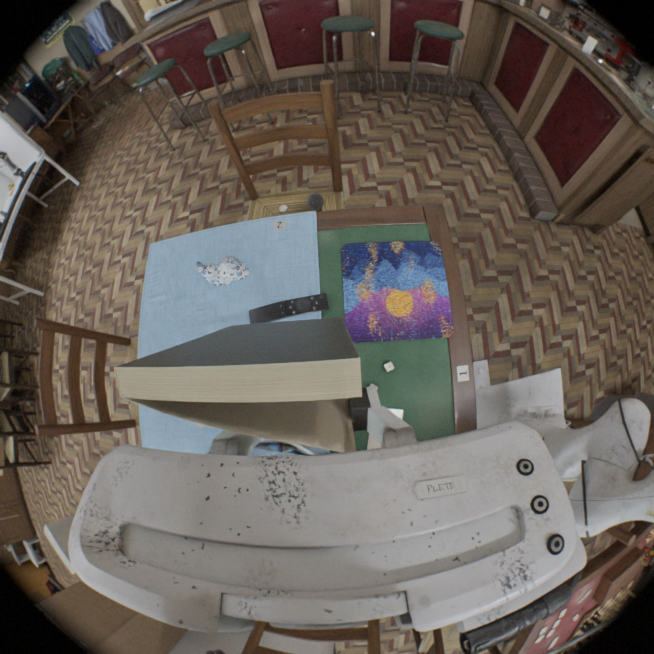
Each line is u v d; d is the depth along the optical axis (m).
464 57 1.304
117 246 1.576
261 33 1.153
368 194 1.455
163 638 0.437
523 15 0.537
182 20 0.833
